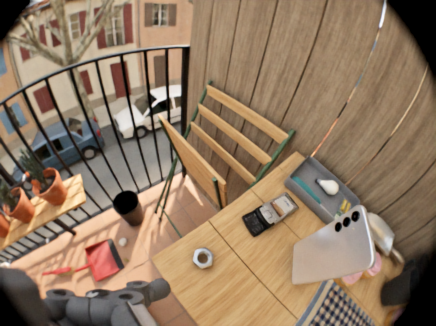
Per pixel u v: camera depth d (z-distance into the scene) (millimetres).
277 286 206
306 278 179
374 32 142
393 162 221
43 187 452
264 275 219
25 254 559
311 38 267
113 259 845
